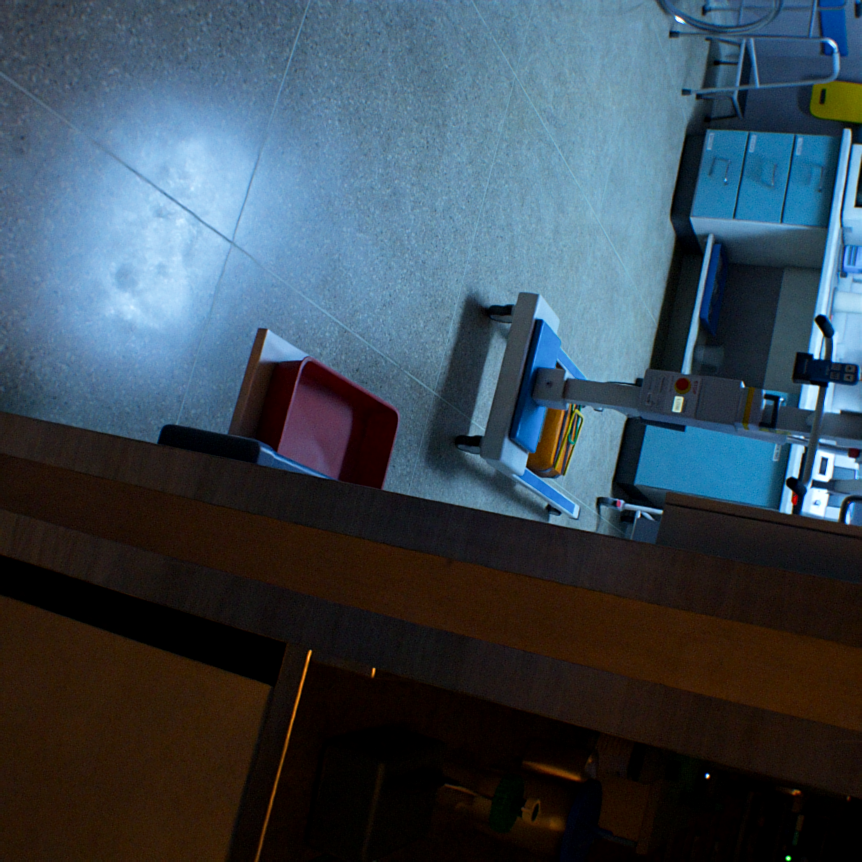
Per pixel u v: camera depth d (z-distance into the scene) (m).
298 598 0.918
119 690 1.044
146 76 1.835
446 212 3.024
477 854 1.488
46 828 1.037
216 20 1.979
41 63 1.612
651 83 4.746
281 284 2.332
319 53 2.315
